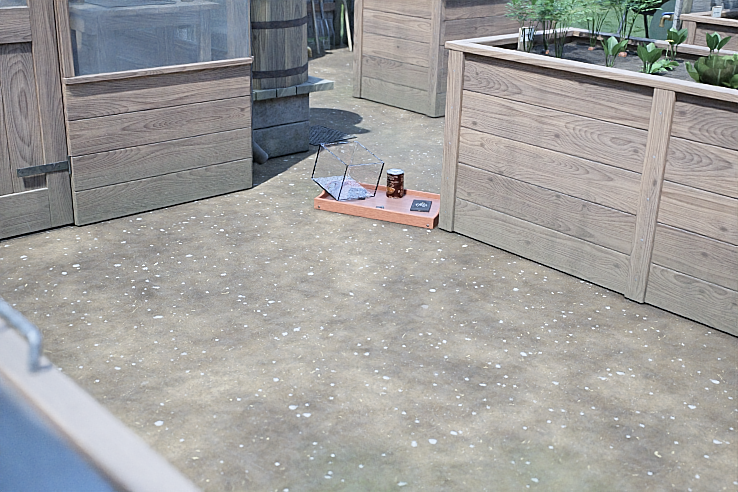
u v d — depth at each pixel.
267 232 3.535
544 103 3.127
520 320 2.863
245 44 3.826
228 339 2.680
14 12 3.141
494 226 3.428
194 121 3.741
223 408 2.322
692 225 2.815
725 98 2.623
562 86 3.056
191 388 2.410
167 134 3.671
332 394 2.403
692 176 2.778
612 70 2.901
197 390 2.401
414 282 3.120
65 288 2.984
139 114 3.559
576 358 2.636
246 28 3.808
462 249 3.428
